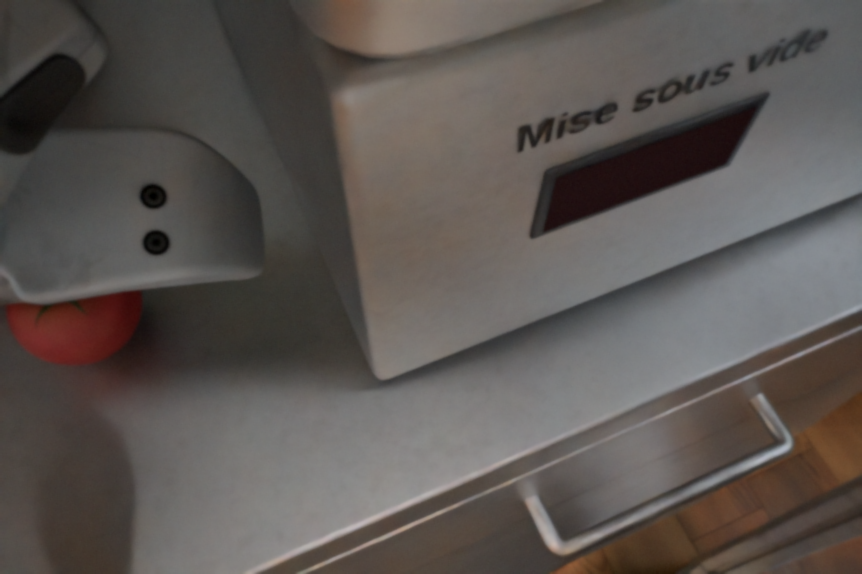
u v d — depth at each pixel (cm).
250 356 35.7
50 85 19.5
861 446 124.9
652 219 30.1
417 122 19.1
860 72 26.8
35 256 23.0
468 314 30.5
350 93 17.4
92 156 23.4
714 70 22.7
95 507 32.2
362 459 33.1
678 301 37.0
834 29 23.6
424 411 34.2
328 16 16.4
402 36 16.5
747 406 47.7
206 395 34.7
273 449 33.4
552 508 50.4
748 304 36.9
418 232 23.6
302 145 26.8
